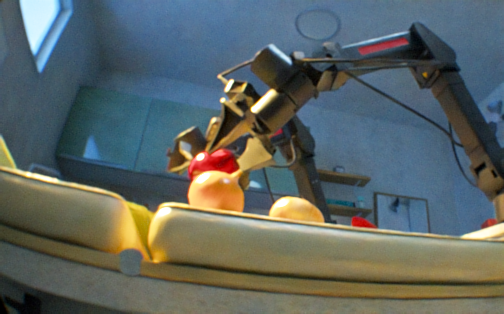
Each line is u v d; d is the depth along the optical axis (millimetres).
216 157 588
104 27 2583
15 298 451
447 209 3542
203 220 411
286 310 414
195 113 2751
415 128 3868
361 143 3548
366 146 3552
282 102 636
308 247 438
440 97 789
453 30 2731
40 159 1993
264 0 2491
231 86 676
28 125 1753
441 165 3764
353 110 3621
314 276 438
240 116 571
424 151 3769
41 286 321
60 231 347
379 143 3621
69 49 2165
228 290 403
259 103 640
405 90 3360
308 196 1058
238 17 2613
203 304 386
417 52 806
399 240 485
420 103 3525
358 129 3611
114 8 2435
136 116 2569
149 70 3057
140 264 368
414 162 3662
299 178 1072
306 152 1078
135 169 2400
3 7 1136
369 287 445
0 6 1073
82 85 2579
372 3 2529
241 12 2574
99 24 2549
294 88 645
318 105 3549
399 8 2564
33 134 1841
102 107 2497
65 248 340
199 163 578
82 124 2383
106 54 2844
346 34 2783
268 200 2780
